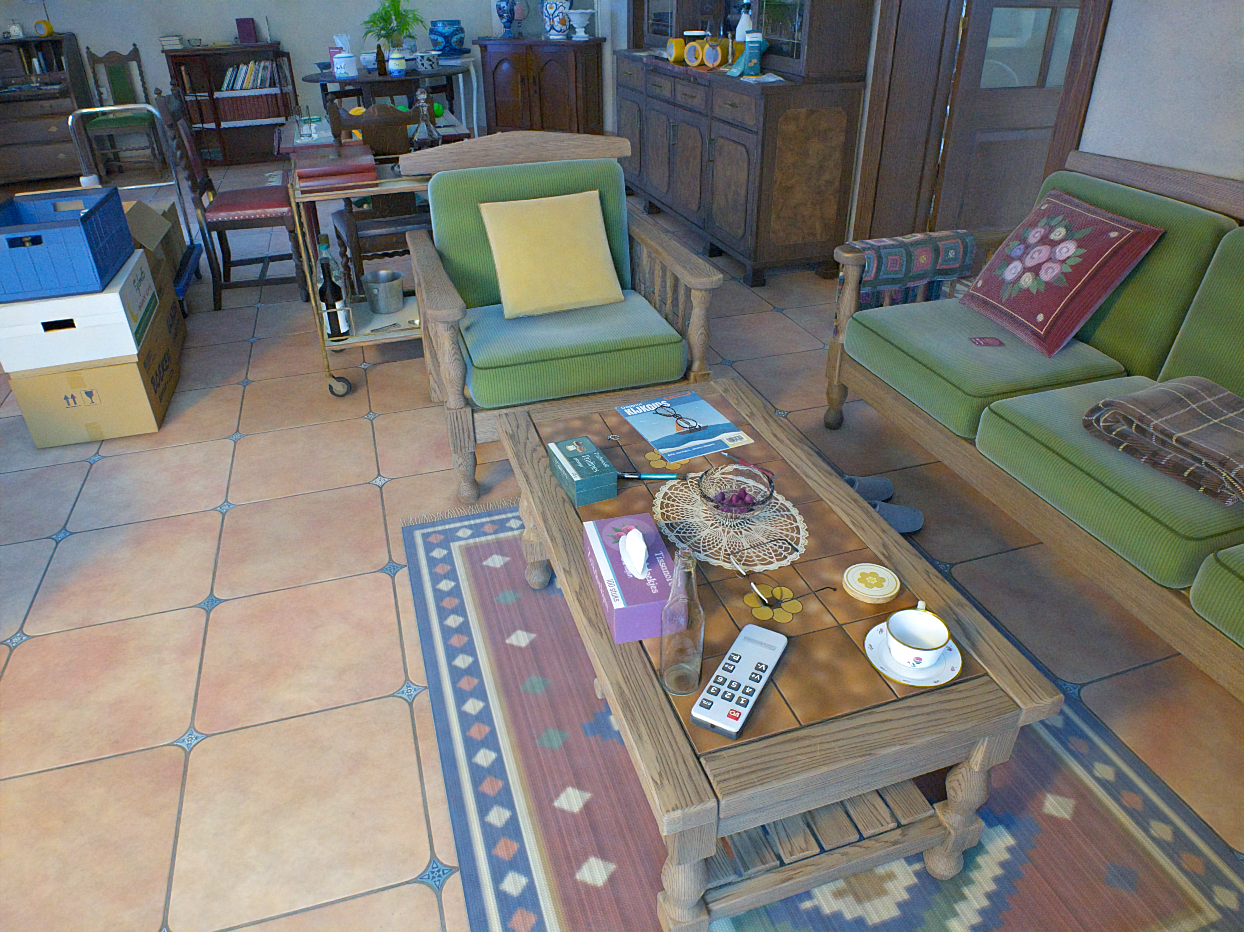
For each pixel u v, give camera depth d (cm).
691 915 117.9
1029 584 204.8
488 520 231.9
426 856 144.2
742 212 386.9
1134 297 215.5
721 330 349.9
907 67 343.6
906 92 349.2
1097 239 211.4
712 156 408.5
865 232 380.4
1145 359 214.9
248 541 225.7
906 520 220.7
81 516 237.3
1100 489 167.0
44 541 226.8
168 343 310.4
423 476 253.4
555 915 134.2
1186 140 224.8
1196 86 218.8
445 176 247.9
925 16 334.8
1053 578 206.6
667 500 156.1
